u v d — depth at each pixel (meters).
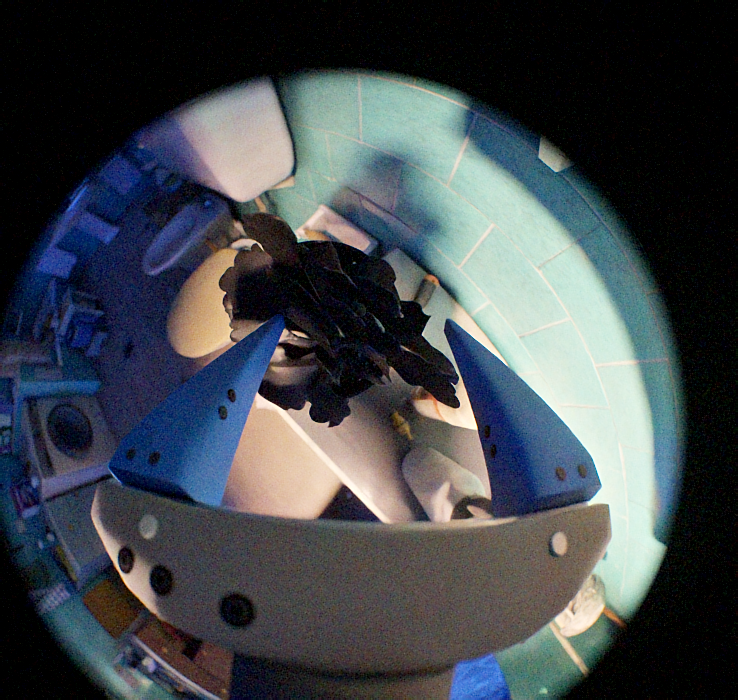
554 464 0.054
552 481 0.051
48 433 0.731
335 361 0.166
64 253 0.831
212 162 0.197
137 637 0.634
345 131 0.181
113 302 1.323
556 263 0.162
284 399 0.180
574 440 0.059
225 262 0.813
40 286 0.785
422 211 0.287
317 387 0.173
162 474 0.060
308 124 0.185
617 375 0.162
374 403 0.456
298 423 0.468
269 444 1.320
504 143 0.068
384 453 0.462
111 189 0.774
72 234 0.777
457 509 0.224
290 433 1.308
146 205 0.748
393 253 0.428
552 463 0.055
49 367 0.793
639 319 0.079
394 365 0.151
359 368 0.160
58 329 0.904
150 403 1.355
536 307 0.258
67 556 0.590
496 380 0.084
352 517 1.311
